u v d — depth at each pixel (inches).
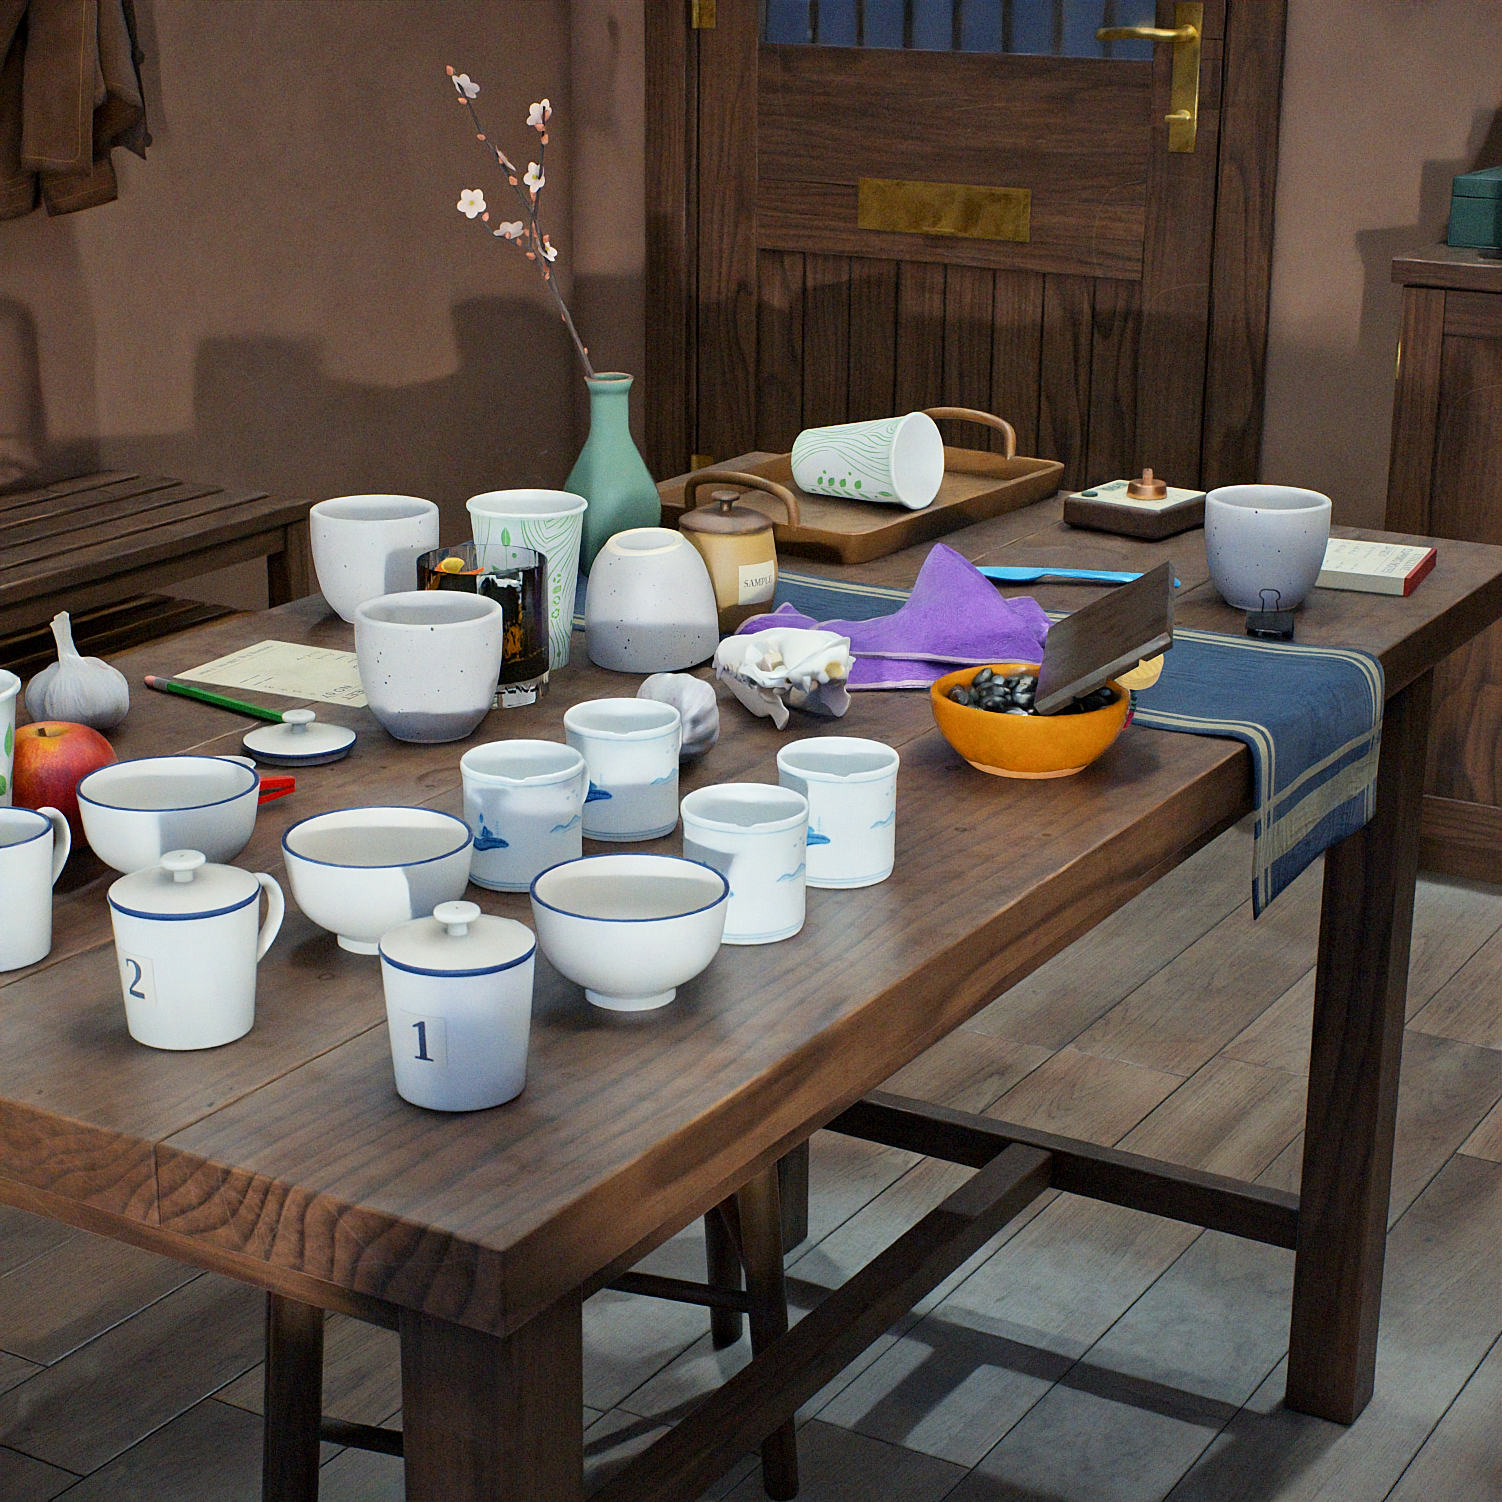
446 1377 48.67
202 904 49.80
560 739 68.67
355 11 166.24
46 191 143.95
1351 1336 93.27
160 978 50.00
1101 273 170.38
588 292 189.65
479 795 58.00
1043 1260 105.29
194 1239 52.11
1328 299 163.49
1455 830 143.04
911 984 54.56
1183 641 77.62
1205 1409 95.24
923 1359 98.23
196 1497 89.58
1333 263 162.80
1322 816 73.33
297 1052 50.53
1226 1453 92.60
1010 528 90.88
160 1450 92.20
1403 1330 100.50
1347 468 165.48
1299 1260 93.55
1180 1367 97.89
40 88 138.78
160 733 68.84
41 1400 95.12
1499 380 136.40
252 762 65.22
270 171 162.07
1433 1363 98.30
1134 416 172.13
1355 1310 92.95
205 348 159.74
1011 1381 96.86
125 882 50.77
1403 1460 92.28
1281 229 163.87
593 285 189.30
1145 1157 97.43
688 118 182.02
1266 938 137.11
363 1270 45.13
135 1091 48.87
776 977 54.12
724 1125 48.96
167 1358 97.85
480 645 67.35
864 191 176.91
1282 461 167.43
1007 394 176.15
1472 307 135.87
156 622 147.85
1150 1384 96.78
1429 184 158.80
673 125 182.27
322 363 168.81
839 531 85.71
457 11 174.54
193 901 49.84
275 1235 45.97
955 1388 96.38
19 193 142.36
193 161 156.45
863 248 178.23
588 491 82.62
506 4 178.72
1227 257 165.32
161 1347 98.57
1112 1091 119.83
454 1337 48.33
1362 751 75.09
